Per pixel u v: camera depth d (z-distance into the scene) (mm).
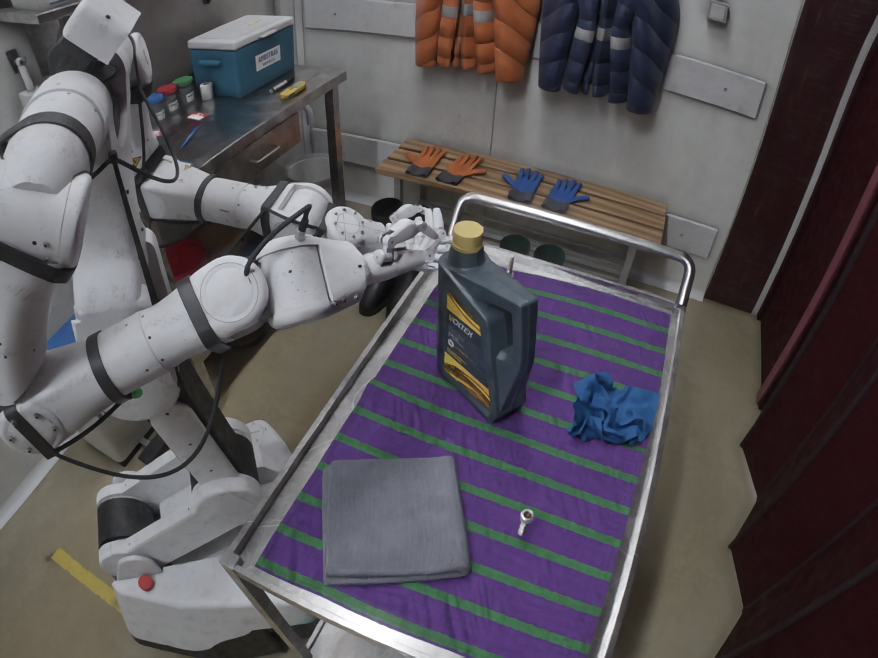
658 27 1756
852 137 1632
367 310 2334
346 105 2610
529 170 2356
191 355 616
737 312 2483
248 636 1243
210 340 587
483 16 1929
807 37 1606
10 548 1473
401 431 930
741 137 1985
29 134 407
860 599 823
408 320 1114
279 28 1813
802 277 1961
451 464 863
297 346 2215
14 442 528
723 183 2147
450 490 828
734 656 1220
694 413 2058
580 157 2347
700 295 2534
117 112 625
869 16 1473
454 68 2288
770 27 1650
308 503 826
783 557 1325
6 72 1193
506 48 1988
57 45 488
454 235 837
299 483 850
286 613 1187
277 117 1703
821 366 1468
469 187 2267
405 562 748
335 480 835
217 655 1261
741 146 2009
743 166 2059
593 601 732
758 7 1623
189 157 1490
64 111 440
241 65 1718
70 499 1640
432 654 674
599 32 1816
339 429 927
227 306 588
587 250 2644
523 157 2455
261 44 1763
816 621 934
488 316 835
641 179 2298
